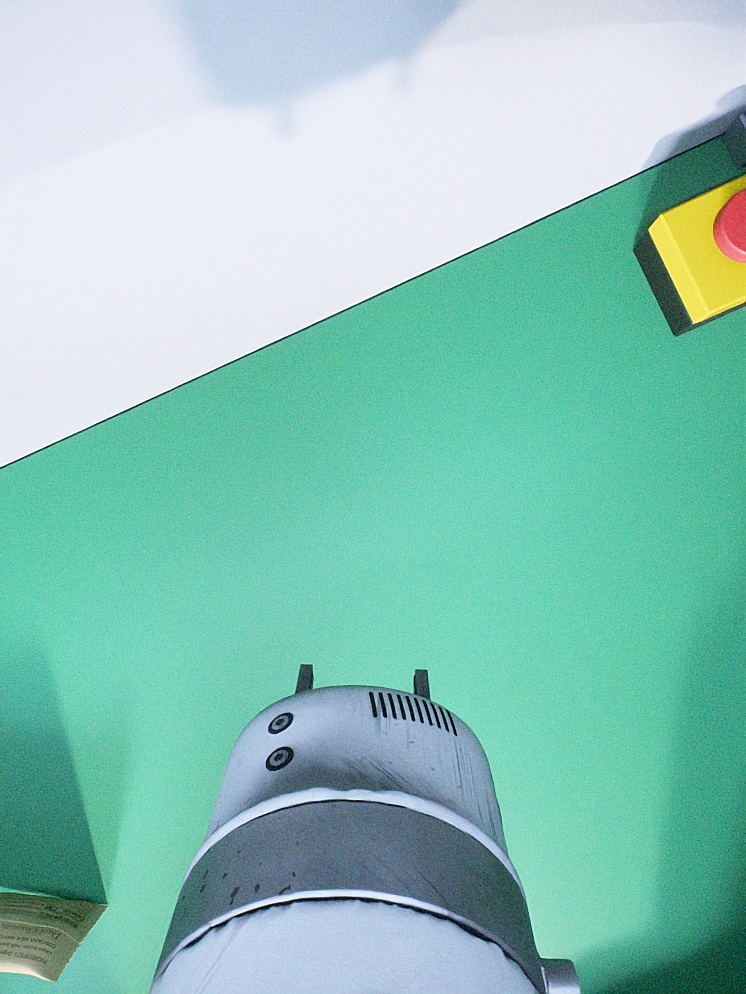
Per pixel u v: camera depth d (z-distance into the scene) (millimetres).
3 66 177
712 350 443
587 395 449
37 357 343
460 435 455
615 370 448
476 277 459
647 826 433
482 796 162
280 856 121
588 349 450
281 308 416
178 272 320
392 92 256
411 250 415
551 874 437
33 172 218
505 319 456
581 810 437
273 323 435
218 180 263
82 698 471
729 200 370
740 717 431
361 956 103
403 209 355
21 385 367
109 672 470
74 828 468
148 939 459
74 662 473
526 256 457
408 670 452
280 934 107
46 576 478
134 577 472
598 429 447
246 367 471
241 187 274
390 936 106
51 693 474
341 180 301
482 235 441
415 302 462
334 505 461
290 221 317
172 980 112
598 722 439
